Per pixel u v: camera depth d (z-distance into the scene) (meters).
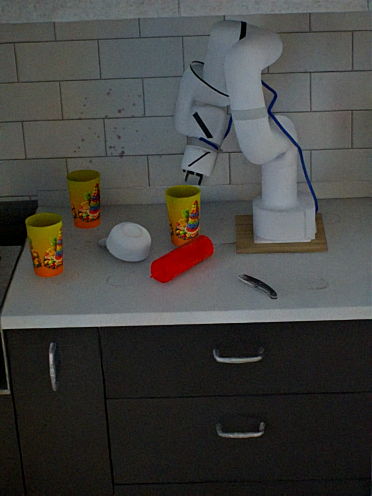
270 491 2.747
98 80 2.943
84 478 2.743
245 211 3.001
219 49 2.703
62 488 2.756
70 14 2.550
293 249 2.769
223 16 2.870
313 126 2.980
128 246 2.735
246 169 3.031
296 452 2.701
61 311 2.560
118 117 2.981
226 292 2.608
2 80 2.947
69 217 3.014
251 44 2.600
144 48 2.907
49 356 2.567
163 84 2.943
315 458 2.707
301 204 2.811
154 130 2.993
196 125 2.809
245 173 3.036
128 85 2.946
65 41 2.903
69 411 2.668
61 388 2.644
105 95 2.958
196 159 2.804
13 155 3.029
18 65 2.931
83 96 2.960
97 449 2.709
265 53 2.621
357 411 2.653
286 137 2.708
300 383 2.626
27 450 2.715
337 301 2.548
